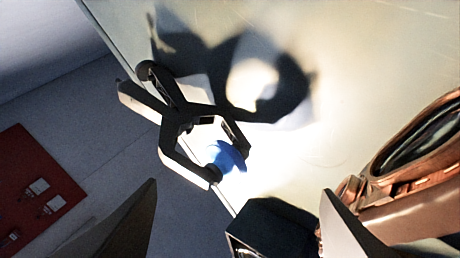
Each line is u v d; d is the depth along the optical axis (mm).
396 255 74
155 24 276
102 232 77
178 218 1738
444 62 146
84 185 1412
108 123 1529
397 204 124
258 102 254
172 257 1678
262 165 316
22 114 1279
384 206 132
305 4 172
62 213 1322
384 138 196
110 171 1504
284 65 210
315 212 309
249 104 264
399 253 231
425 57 149
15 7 606
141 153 1633
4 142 1213
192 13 236
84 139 1439
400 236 127
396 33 151
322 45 181
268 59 216
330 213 99
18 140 1246
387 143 159
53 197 1306
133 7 281
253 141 298
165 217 1681
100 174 1469
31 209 1246
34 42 834
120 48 350
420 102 166
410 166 119
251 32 210
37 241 1256
